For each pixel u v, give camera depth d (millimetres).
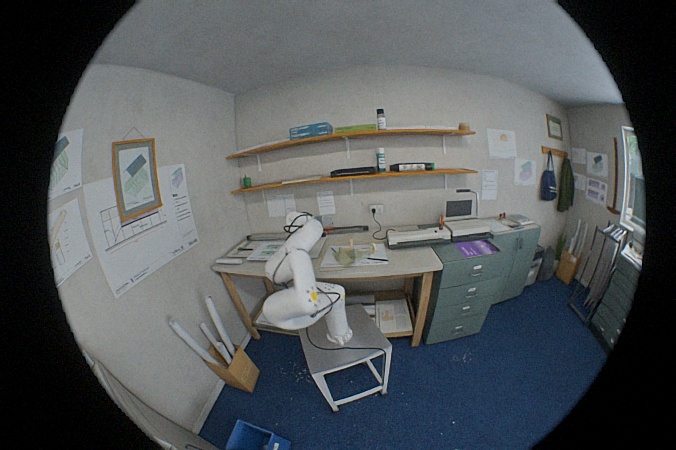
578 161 1068
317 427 670
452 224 1341
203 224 1209
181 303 847
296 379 1096
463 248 1156
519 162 1411
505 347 959
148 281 623
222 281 1341
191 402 488
